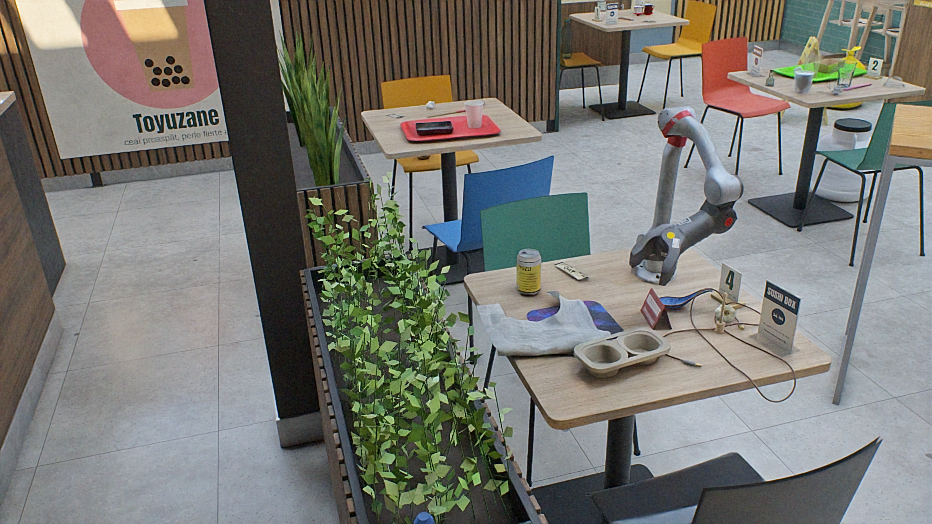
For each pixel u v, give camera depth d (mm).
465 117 3575
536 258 2030
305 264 2412
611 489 1815
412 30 5220
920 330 3216
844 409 2766
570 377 1732
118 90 4859
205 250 4146
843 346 3080
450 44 5334
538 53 5541
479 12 5313
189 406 2904
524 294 2077
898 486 2416
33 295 3129
